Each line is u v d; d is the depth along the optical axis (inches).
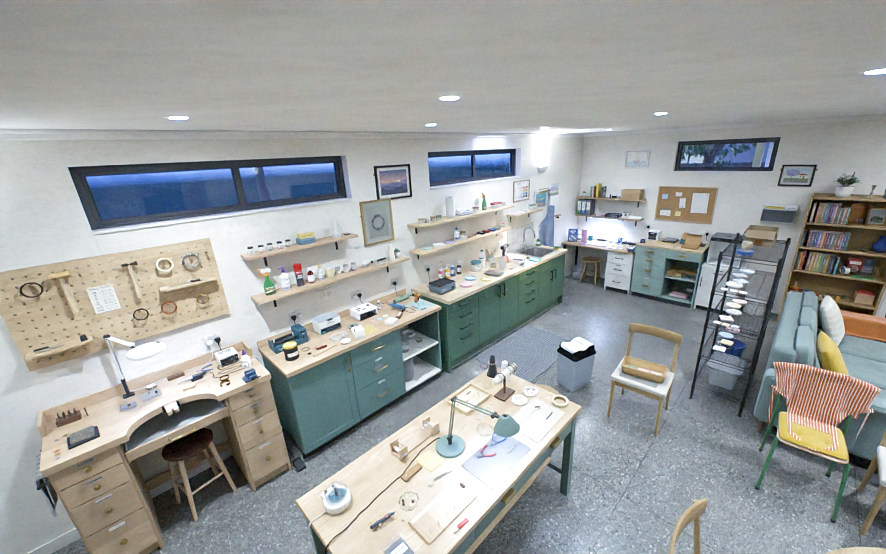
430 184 166.95
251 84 41.28
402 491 72.71
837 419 97.58
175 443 100.63
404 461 79.78
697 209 217.52
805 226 186.54
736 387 145.11
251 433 103.56
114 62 30.19
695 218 219.51
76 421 87.32
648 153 227.36
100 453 79.99
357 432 130.06
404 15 22.66
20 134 76.08
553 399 95.94
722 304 144.44
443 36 27.10
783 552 86.70
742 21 26.61
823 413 99.53
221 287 108.53
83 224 85.96
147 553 92.36
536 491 104.79
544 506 100.31
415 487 73.46
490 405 96.12
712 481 105.54
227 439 120.04
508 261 197.18
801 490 101.71
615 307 221.09
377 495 71.86
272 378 119.90
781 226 193.61
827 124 172.45
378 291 152.37
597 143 248.04
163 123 76.96
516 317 193.30
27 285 78.90
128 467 84.82
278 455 111.03
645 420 129.87
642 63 39.14
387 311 144.92
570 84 50.40
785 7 24.13
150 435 92.53
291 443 126.34
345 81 41.86
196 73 35.10
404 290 161.84
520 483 78.91
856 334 146.07
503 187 199.37
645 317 206.75
